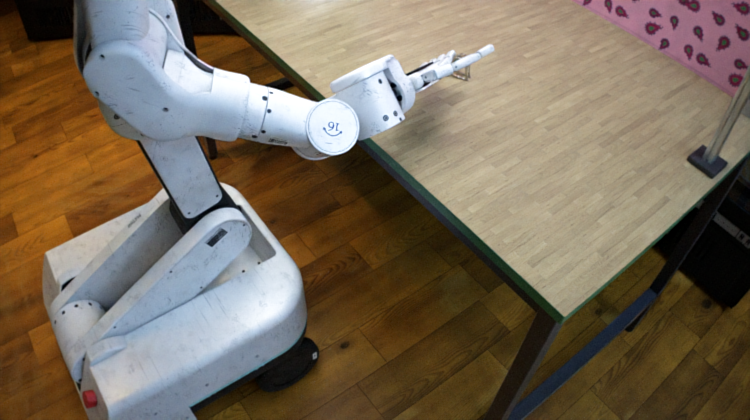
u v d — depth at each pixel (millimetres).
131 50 592
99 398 1068
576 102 1031
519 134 959
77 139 2154
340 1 1272
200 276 1200
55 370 1471
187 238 1140
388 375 1517
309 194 1974
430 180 876
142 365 1107
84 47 891
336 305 1668
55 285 1244
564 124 983
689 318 1647
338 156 2111
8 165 2045
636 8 1187
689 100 1059
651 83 1092
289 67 1088
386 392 1483
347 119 762
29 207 1895
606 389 1488
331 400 1462
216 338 1160
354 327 1618
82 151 2105
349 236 1850
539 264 769
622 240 802
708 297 1701
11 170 2026
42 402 1400
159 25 672
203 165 1066
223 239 1173
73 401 1412
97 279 1218
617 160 923
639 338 1600
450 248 1826
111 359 1111
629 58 1154
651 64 1143
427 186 867
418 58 1111
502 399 978
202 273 1198
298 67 1080
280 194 1970
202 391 1188
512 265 767
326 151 752
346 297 1688
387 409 1449
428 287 1720
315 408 1445
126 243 1211
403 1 1280
